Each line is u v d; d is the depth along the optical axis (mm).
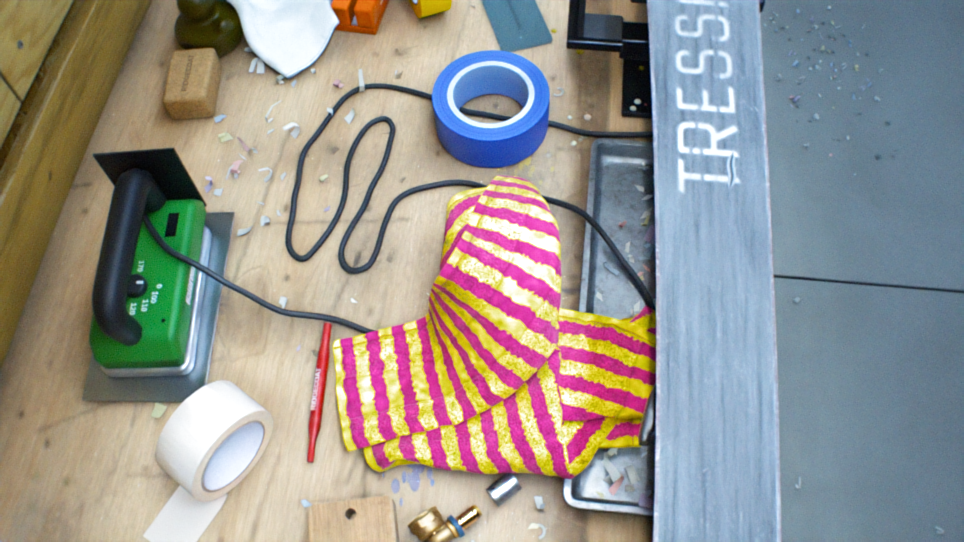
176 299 711
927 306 1717
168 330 696
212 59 878
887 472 1550
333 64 910
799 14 2142
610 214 798
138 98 900
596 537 656
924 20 2124
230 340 753
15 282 760
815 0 2166
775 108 1989
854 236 1808
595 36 793
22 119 807
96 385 727
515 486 663
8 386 738
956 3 2154
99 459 701
